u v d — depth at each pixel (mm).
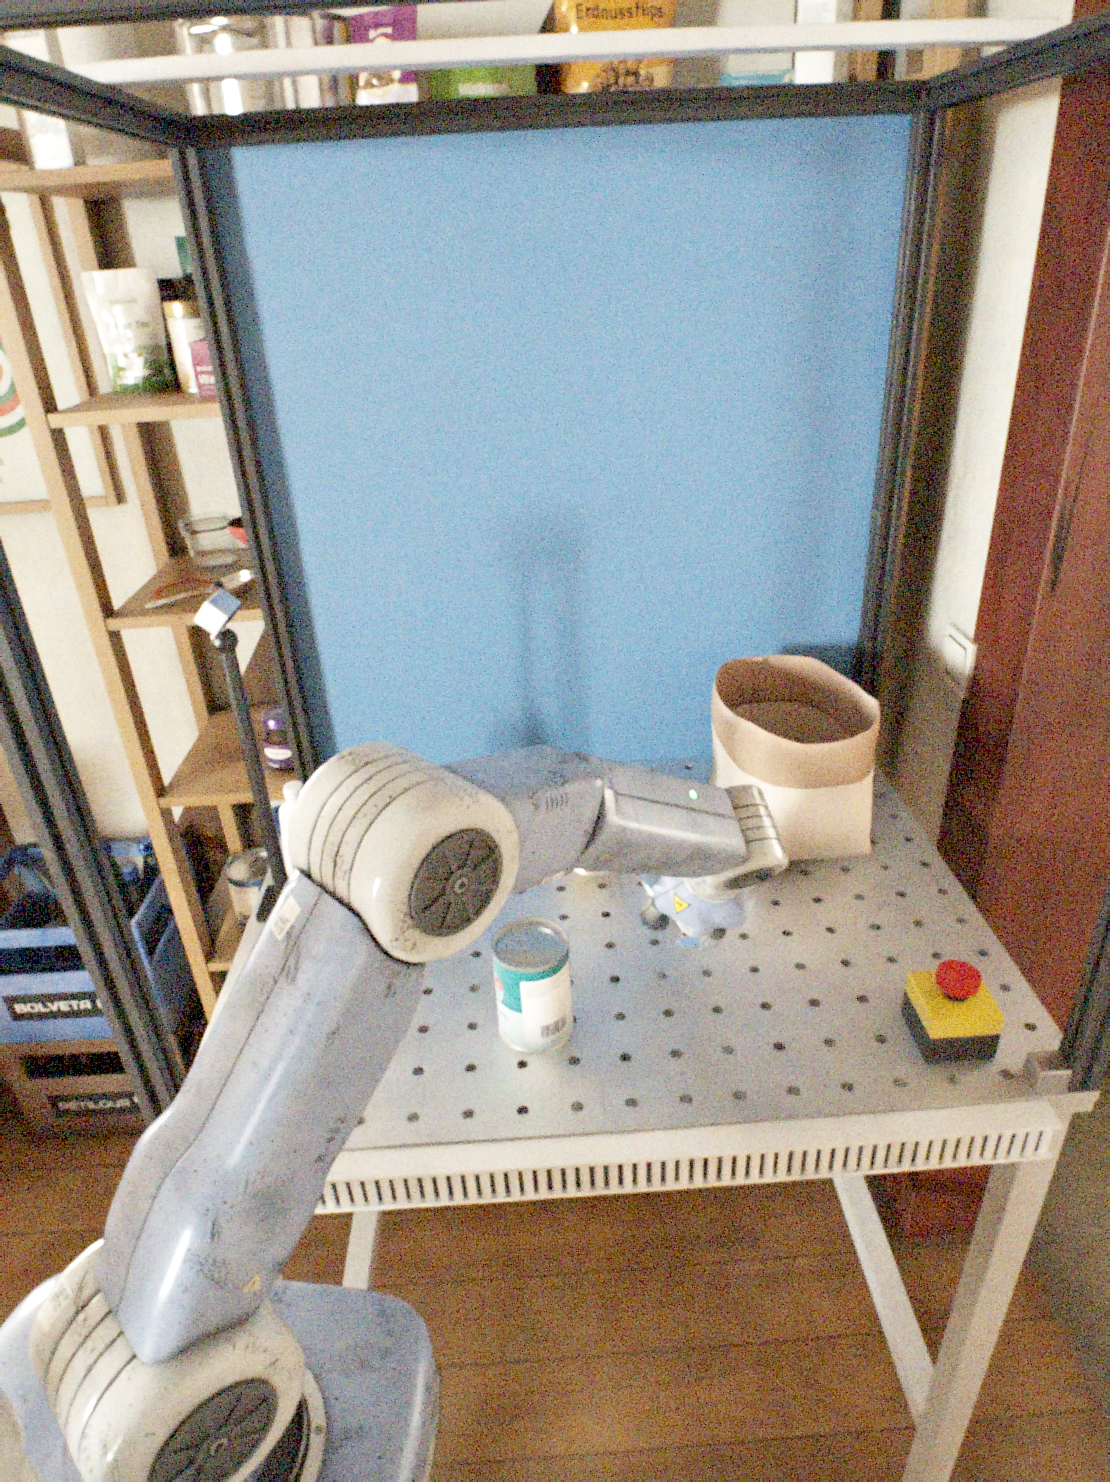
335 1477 538
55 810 643
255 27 1066
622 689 1339
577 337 1115
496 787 519
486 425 1159
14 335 1161
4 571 582
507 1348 1492
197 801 1497
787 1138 807
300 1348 498
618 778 606
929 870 1127
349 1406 573
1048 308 995
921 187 1028
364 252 1062
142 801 1490
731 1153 798
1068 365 966
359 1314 627
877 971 979
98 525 1616
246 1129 452
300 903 484
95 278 1299
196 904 1629
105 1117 1873
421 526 1215
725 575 1265
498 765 553
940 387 1276
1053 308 985
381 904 449
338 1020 460
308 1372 589
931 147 1016
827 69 1106
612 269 1082
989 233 1110
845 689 1211
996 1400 1384
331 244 1056
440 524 1215
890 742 1553
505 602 1269
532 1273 1602
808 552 1255
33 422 1212
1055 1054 835
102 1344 460
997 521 1141
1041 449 1030
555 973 866
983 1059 868
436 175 1029
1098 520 1016
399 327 1101
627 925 1065
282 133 978
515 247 1066
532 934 898
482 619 1279
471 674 1317
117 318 1317
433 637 1289
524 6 1297
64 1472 545
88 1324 470
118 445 1555
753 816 746
